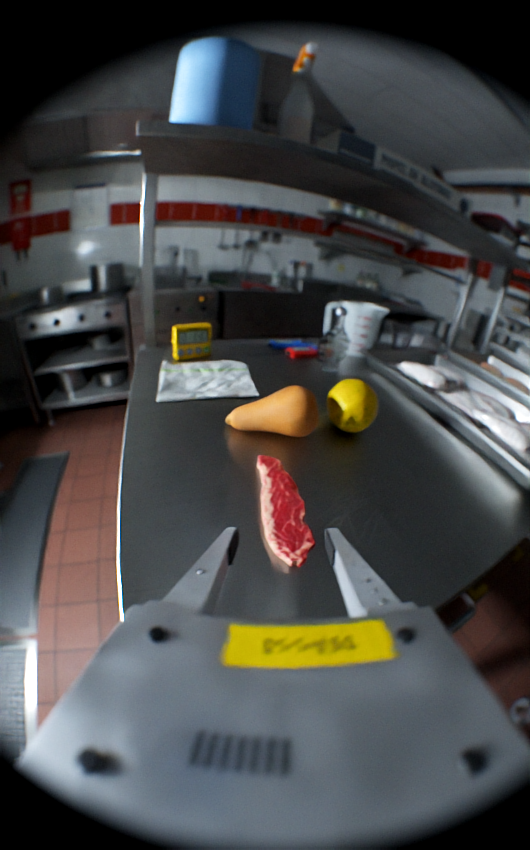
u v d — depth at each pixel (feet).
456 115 3.238
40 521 3.625
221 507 0.894
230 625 0.258
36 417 5.474
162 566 0.688
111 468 4.949
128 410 1.299
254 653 0.219
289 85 3.506
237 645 0.228
